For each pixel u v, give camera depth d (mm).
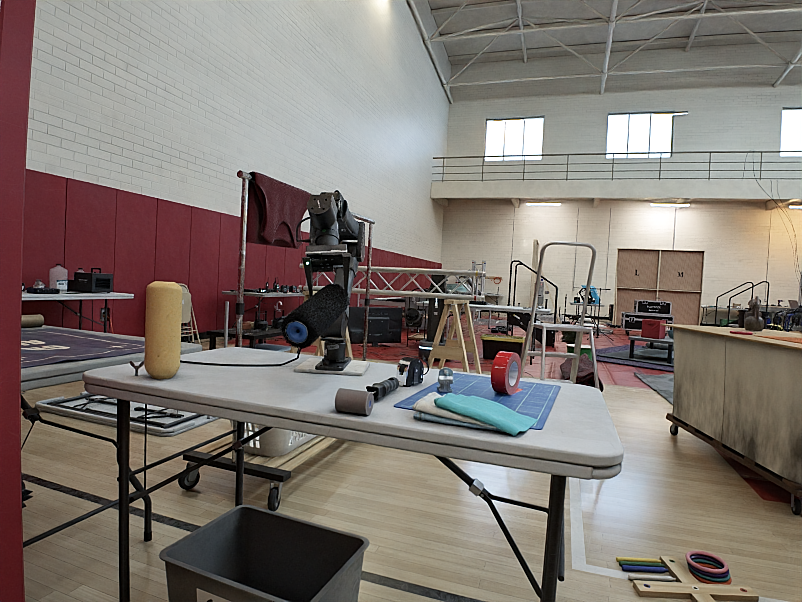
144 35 5741
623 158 18227
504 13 16831
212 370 1250
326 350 1360
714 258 17299
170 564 1206
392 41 13666
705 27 16240
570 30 17314
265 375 1227
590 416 984
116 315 5606
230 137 7410
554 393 1181
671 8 14684
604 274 18550
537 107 19214
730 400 2664
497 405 949
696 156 17407
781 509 2207
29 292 4047
